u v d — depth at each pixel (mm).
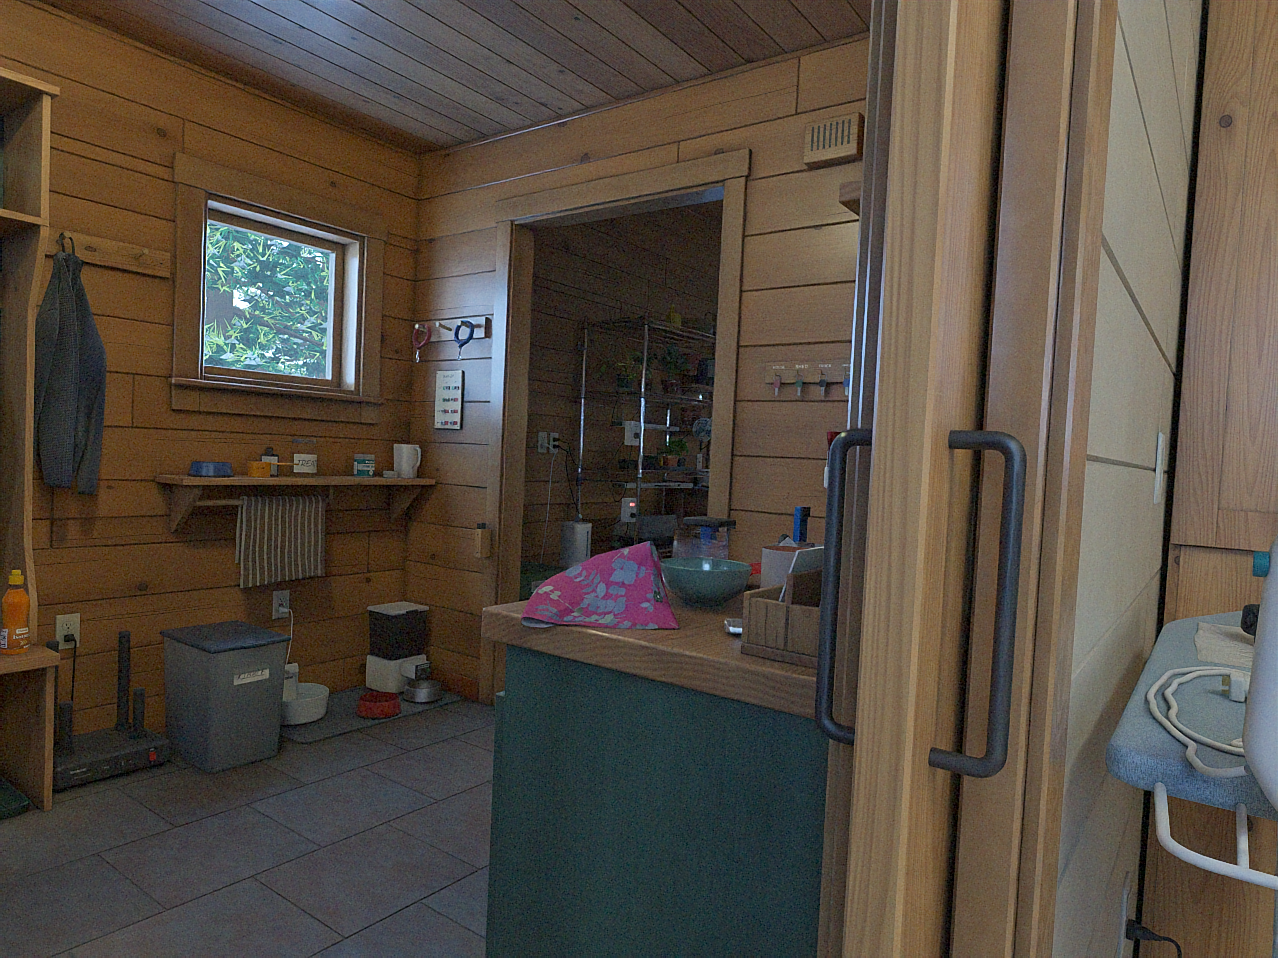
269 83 3070
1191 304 1522
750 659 822
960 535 536
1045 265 515
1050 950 586
